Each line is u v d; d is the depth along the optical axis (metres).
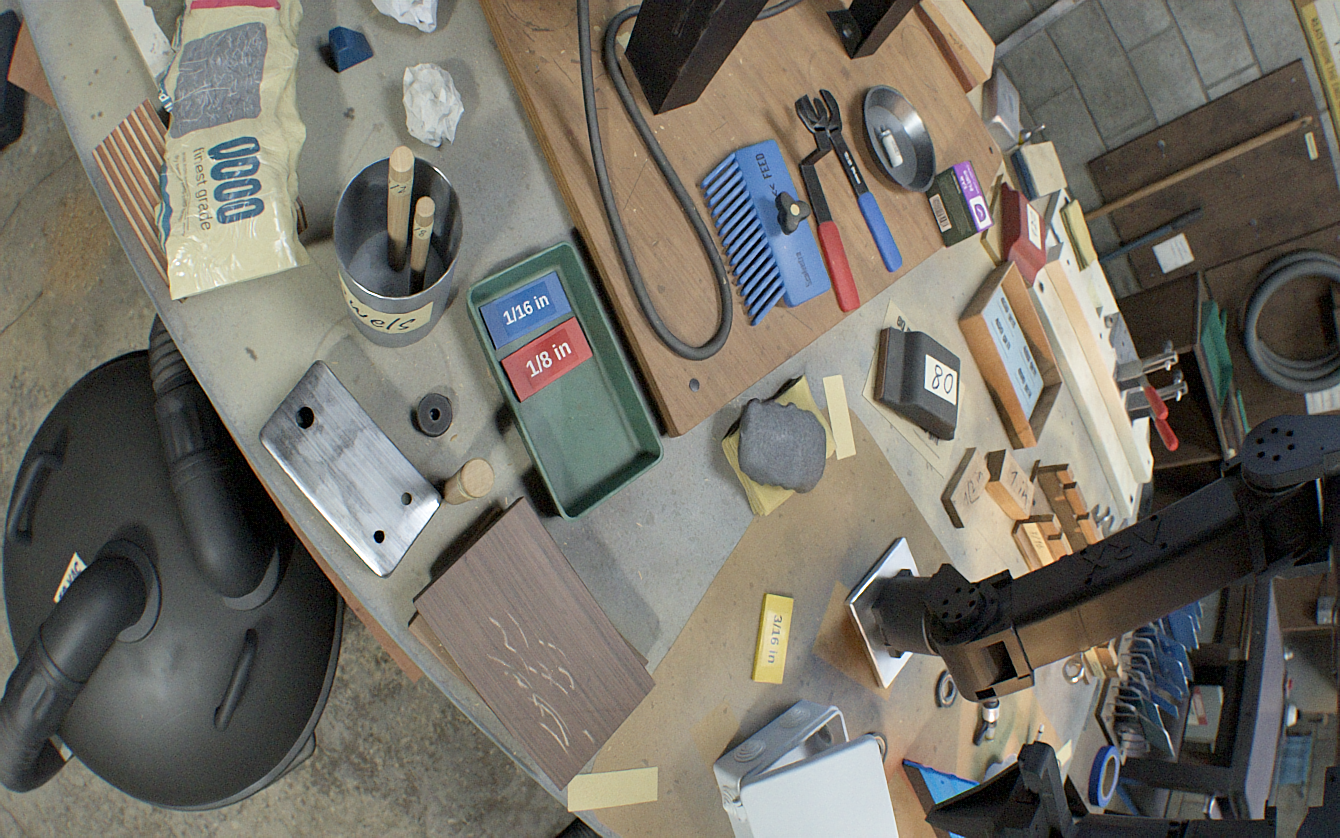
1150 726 0.865
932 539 0.579
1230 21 1.110
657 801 0.400
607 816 0.380
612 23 0.451
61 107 0.243
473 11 0.420
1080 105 1.625
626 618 0.413
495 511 0.363
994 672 0.399
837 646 0.500
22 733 0.279
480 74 0.417
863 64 0.618
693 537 0.449
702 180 0.480
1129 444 0.811
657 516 0.437
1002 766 0.561
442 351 0.378
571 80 0.434
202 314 0.298
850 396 0.549
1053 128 1.743
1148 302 1.761
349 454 0.313
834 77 0.587
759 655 0.455
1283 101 1.094
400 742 1.056
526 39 0.420
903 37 0.674
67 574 0.390
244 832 0.845
